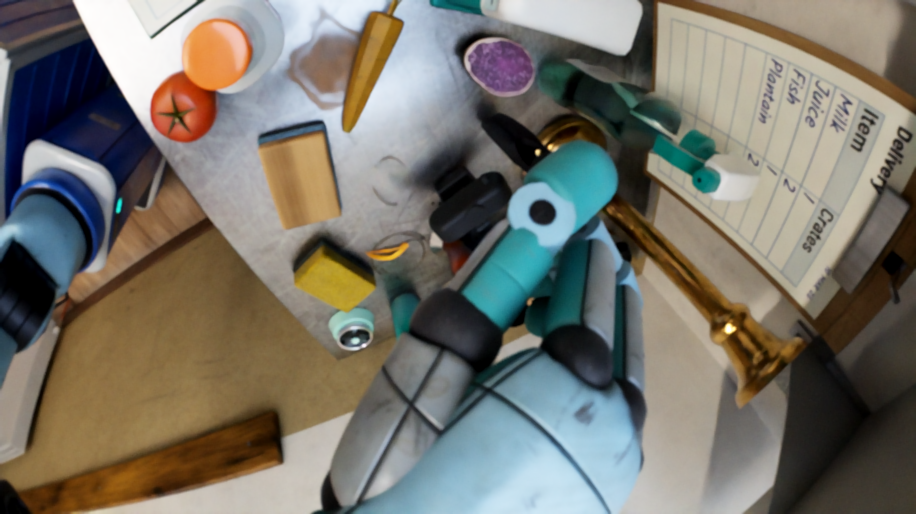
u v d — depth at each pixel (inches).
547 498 2.74
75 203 14.53
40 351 31.18
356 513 2.74
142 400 25.67
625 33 8.13
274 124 11.99
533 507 2.69
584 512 2.95
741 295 14.96
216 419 23.15
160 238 43.21
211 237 41.35
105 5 6.34
